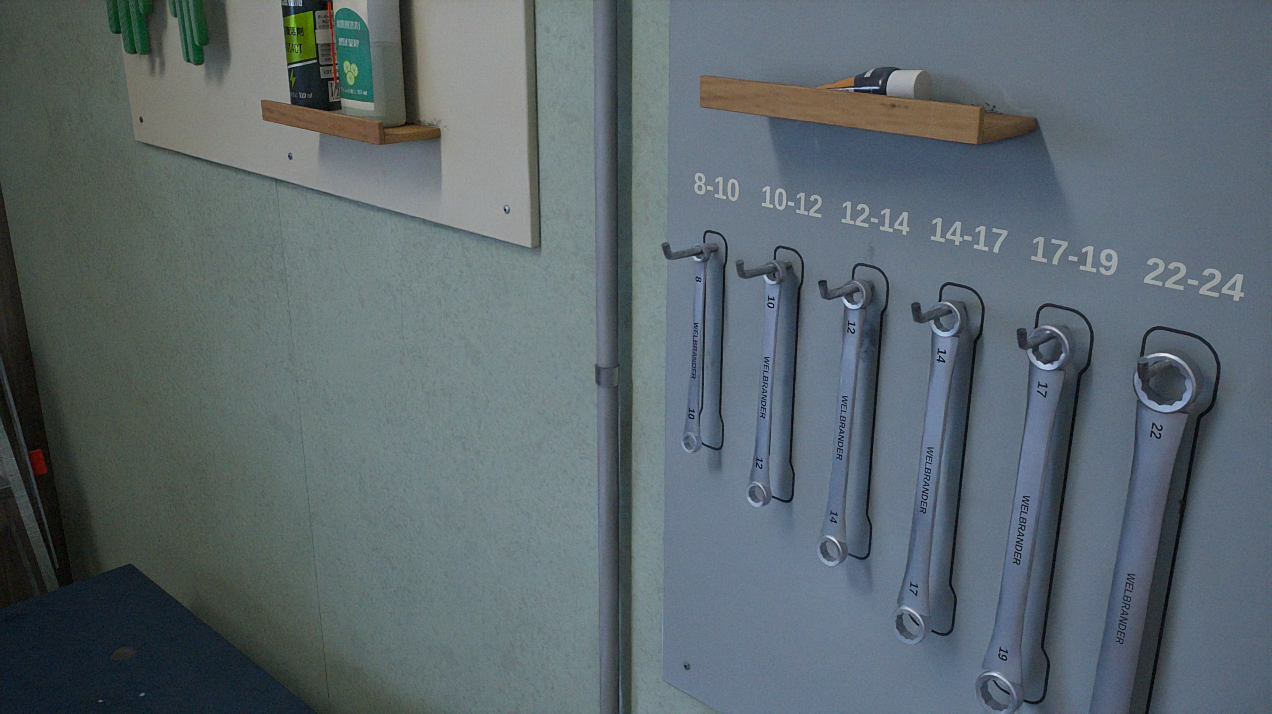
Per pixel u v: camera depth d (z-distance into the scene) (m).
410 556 1.337
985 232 0.728
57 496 2.182
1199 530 0.680
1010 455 0.754
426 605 1.338
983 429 0.763
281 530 1.555
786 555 0.912
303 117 1.120
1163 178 0.646
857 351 0.795
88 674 1.448
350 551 1.434
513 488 1.165
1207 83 0.619
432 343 1.202
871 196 0.779
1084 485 0.723
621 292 0.988
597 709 1.156
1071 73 0.667
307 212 1.311
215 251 1.492
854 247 0.799
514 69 0.995
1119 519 0.713
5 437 1.882
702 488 0.959
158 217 1.585
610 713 1.104
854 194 0.788
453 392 1.197
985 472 0.770
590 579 1.113
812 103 0.714
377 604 1.419
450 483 1.242
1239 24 0.601
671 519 0.995
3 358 2.059
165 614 1.574
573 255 1.019
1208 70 0.617
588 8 0.935
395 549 1.356
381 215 1.210
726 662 0.990
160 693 1.413
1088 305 0.693
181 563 1.831
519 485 1.156
